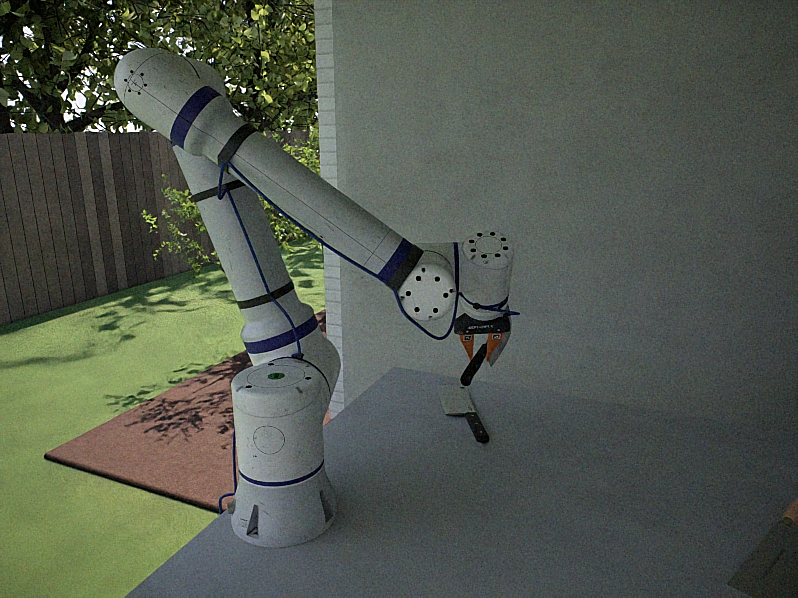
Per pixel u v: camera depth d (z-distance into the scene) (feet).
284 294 3.914
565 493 3.977
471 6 6.302
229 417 12.972
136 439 12.060
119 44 42.521
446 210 6.989
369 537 3.553
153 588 3.162
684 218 5.991
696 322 6.191
